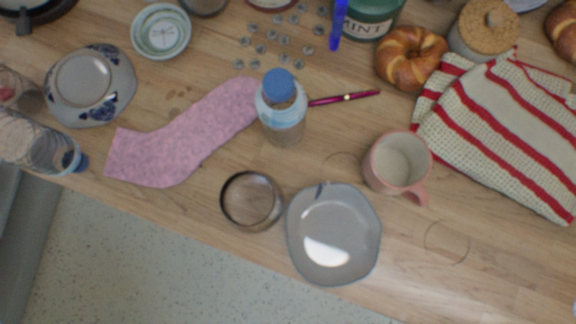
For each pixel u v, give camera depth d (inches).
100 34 25.55
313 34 25.42
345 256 22.87
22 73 25.17
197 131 24.16
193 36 25.47
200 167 24.09
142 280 57.88
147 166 23.83
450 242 23.25
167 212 23.67
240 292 57.50
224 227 23.50
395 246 23.24
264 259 23.19
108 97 23.88
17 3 23.88
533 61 25.02
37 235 56.67
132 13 25.77
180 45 24.83
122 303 57.38
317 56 25.18
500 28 22.35
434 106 23.47
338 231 23.10
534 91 24.06
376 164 23.79
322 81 24.91
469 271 22.98
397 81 23.79
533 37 25.28
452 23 25.47
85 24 25.67
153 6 24.87
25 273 55.75
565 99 24.09
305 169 24.02
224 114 24.30
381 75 24.27
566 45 23.98
